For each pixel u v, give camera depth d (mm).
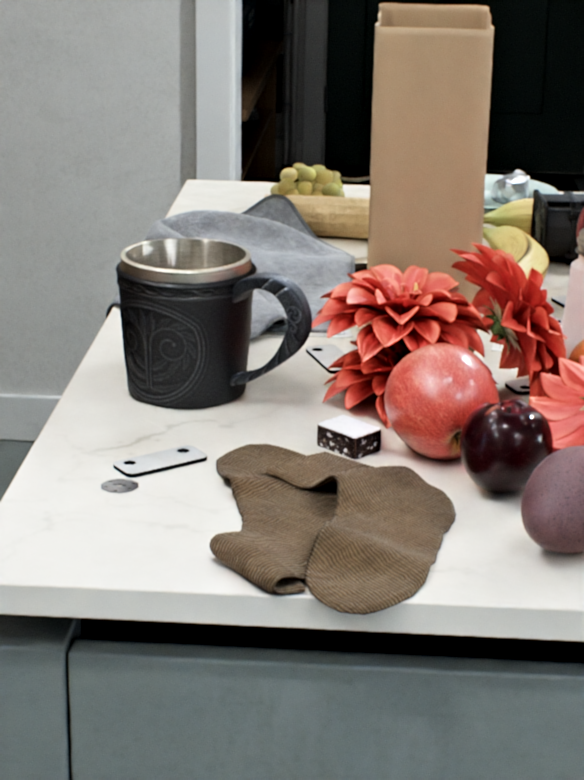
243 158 5187
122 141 3443
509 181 1771
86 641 997
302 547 998
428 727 984
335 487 1088
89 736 1002
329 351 1338
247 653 987
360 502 1049
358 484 1057
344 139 6160
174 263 1268
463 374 1108
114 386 1264
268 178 6041
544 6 5957
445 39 1257
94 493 1078
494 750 986
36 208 3501
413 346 1178
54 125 3441
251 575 956
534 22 5977
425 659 984
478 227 1302
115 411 1215
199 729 995
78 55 3391
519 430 1056
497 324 1220
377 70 1268
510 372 1308
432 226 1305
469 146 1281
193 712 992
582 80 6032
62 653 985
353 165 6189
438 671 973
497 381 1288
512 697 974
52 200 3493
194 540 1015
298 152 6172
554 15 5964
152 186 3469
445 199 1297
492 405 1075
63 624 1012
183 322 1193
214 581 965
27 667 989
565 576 978
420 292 1208
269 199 1635
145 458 1125
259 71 5308
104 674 987
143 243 1250
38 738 1005
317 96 6096
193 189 1855
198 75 3371
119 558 991
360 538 985
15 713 1000
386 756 993
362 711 984
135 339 1216
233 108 3404
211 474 1110
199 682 985
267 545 985
